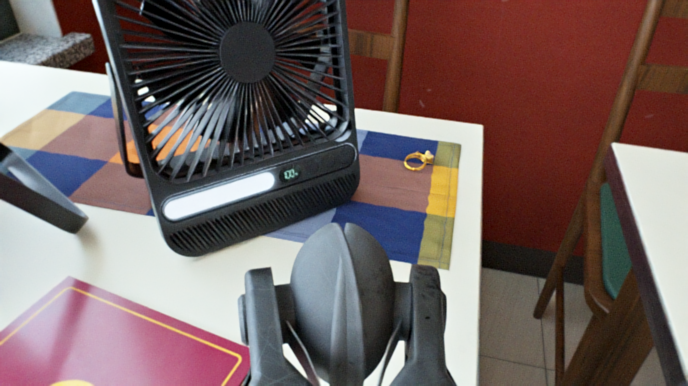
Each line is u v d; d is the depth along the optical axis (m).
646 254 0.393
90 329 0.312
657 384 1.161
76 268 0.357
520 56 1.086
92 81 0.598
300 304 0.112
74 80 0.599
